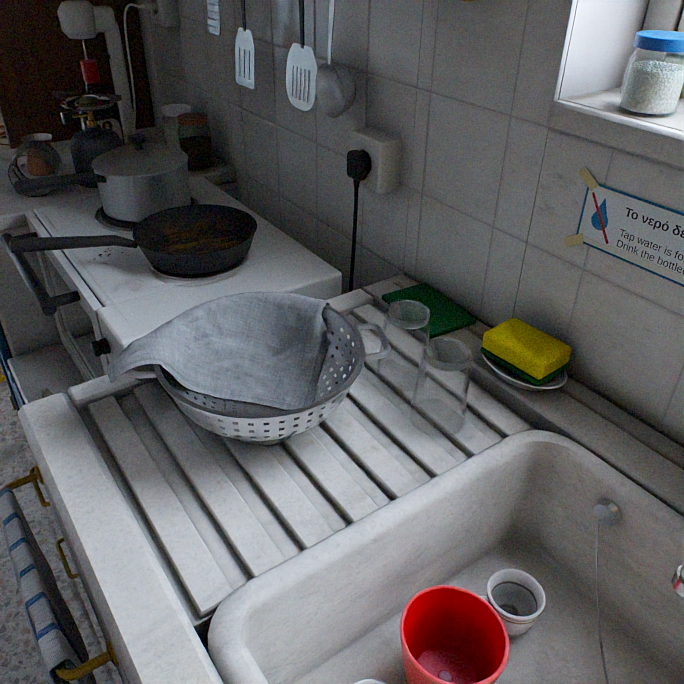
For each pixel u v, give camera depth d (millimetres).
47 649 599
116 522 635
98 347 940
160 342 726
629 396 778
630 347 755
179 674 509
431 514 675
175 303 959
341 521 673
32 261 1338
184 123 1429
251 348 820
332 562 608
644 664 699
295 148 1247
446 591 668
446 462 735
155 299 968
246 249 1043
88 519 637
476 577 788
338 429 773
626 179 691
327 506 689
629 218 701
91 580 585
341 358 789
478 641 671
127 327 902
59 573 1595
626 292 736
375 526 635
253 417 632
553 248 803
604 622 740
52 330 1436
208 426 669
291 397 793
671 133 630
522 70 757
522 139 789
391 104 971
